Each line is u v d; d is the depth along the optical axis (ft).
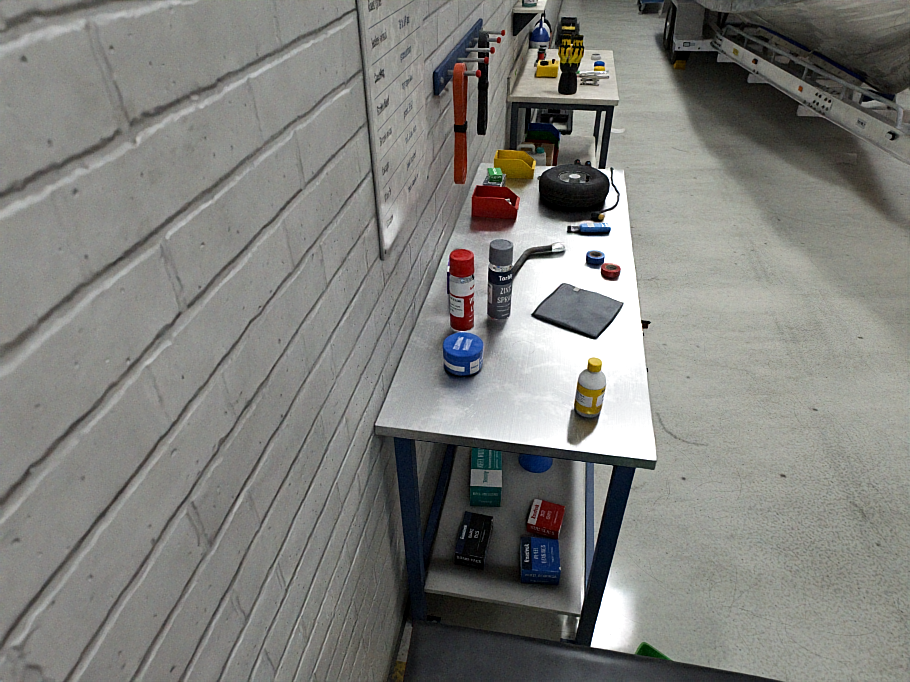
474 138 7.738
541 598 5.583
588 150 14.368
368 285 3.868
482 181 7.854
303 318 2.890
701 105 20.565
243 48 2.129
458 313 5.057
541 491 6.576
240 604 2.535
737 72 24.134
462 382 4.648
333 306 3.277
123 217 1.624
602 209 7.116
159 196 1.762
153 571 1.913
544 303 5.450
